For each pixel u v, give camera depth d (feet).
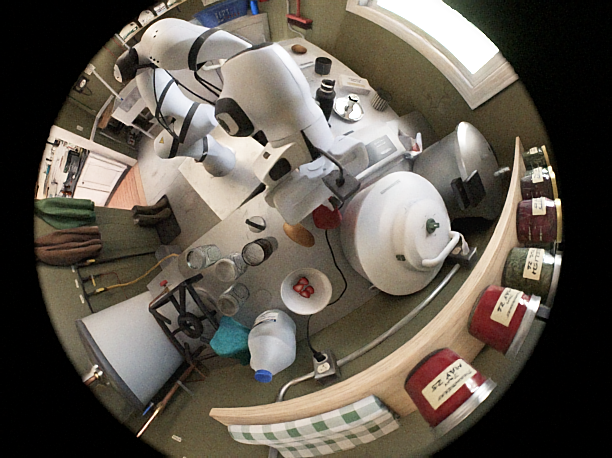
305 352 1.547
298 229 1.623
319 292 1.781
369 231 1.175
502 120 0.504
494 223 0.982
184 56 0.418
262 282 1.834
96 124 1.832
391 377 0.326
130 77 0.368
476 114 0.891
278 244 1.837
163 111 0.929
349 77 1.865
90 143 1.782
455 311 0.331
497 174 0.744
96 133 1.982
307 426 0.272
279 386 1.137
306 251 1.837
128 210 3.651
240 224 1.839
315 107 0.578
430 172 1.435
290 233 1.632
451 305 0.365
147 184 4.807
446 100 1.226
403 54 1.184
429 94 1.426
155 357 1.220
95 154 2.307
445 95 1.177
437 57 0.746
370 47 1.520
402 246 1.002
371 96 2.020
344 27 1.405
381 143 1.556
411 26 0.616
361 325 1.492
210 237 1.838
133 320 1.314
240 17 1.824
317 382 1.023
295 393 0.975
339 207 1.782
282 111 0.524
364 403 0.291
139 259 3.422
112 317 1.006
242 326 1.812
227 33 0.434
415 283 1.159
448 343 0.326
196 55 0.446
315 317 1.830
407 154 1.779
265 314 1.718
